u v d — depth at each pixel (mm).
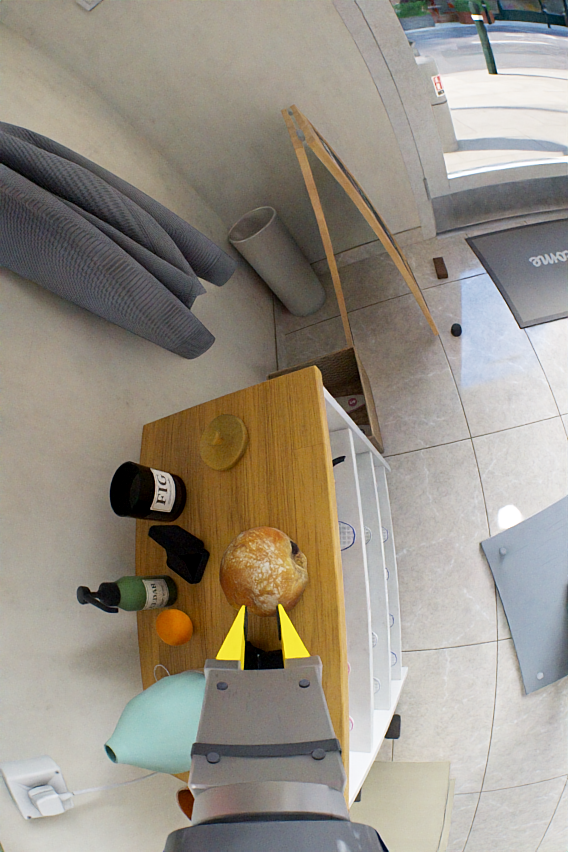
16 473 315
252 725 103
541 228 819
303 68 479
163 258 437
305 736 96
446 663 643
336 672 264
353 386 1058
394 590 711
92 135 461
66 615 318
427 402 917
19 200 222
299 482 356
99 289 379
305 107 608
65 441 395
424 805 335
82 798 173
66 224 272
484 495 753
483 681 568
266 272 1027
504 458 751
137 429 529
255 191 906
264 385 426
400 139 686
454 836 301
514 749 410
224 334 870
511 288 849
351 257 1206
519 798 290
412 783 440
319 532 326
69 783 177
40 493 341
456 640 656
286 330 1292
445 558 755
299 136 425
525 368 777
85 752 231
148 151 663
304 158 435
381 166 799
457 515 776
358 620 437
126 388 523
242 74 492
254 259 969
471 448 810
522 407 757
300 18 316
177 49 380
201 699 248
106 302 398
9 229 254
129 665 370
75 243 310
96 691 303
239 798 57
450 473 821
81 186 283
